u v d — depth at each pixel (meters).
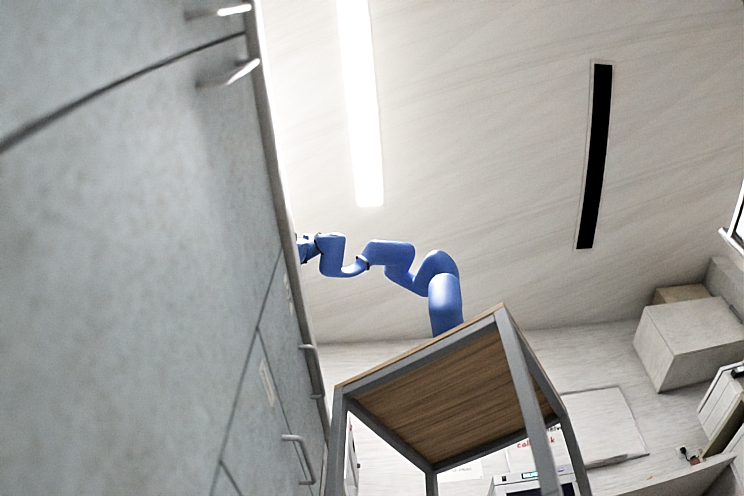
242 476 0.536
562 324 3.191
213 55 0.524
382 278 3.018
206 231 0.503
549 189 2.628
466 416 1.127
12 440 0.180
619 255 2.853
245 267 0.639
